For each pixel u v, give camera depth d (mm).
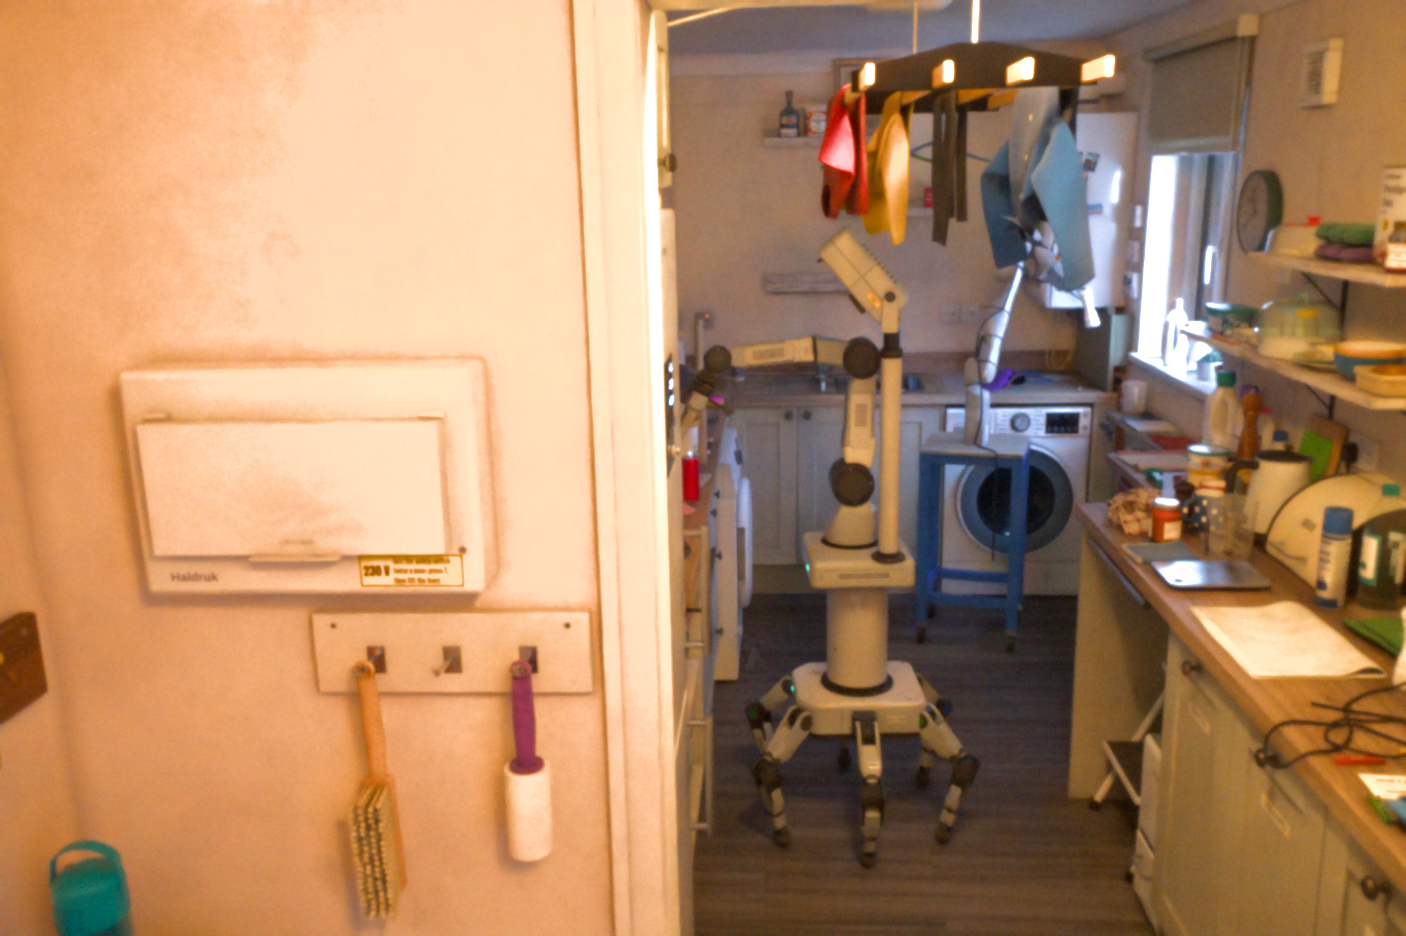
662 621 1354
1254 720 2151
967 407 4654
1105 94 5075
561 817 1393
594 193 1202
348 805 1405
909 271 5556
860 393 3201
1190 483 3179
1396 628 2391
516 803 1300
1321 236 2887
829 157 2422
